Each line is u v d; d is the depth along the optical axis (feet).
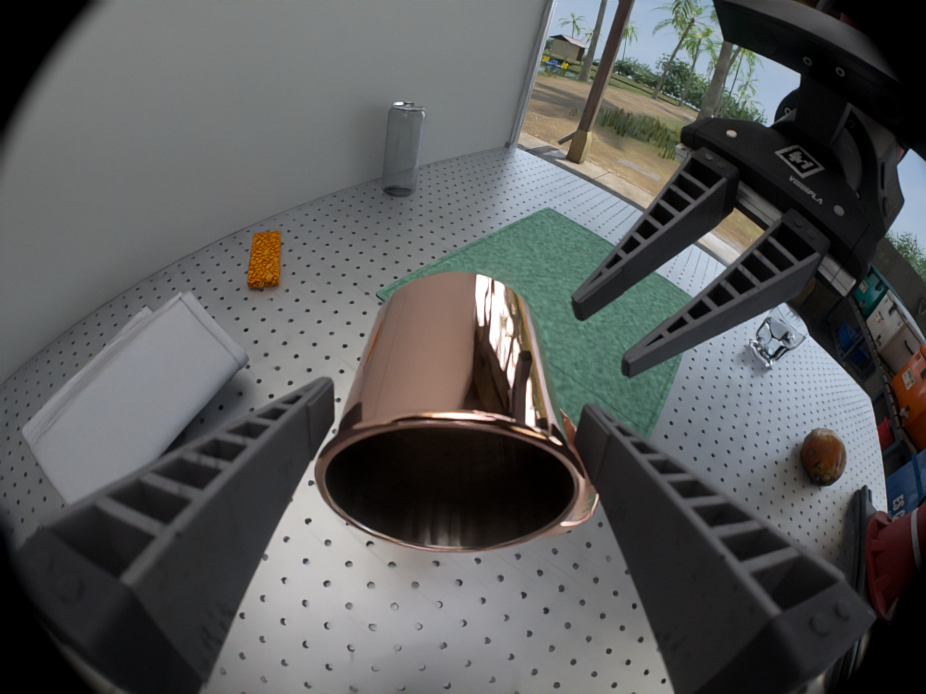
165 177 1.146
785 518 1.102
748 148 0.420
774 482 1.225
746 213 0.489
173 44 0.783
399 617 0.770
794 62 0.282
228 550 0.172
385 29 1.494
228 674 0.540
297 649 0.649
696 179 0.492
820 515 1.118
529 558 0.936
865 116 0.277
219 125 1.213
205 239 1.515
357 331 1.372
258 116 1.342
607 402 1.352
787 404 1.593
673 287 2.049
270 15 1.010
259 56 1.127
